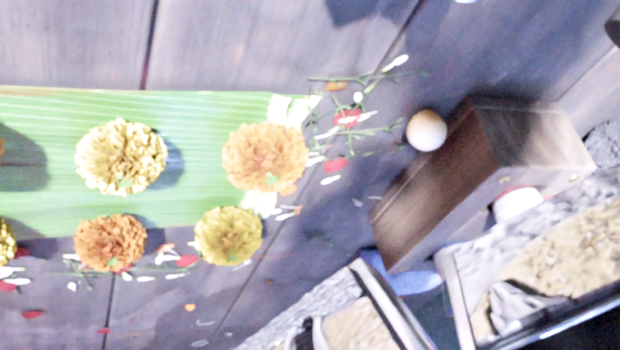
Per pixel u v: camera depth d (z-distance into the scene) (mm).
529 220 66
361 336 66
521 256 60
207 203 420
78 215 393
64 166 339
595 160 464
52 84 287
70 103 296
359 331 68
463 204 391
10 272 441
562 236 59
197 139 348
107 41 272
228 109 330
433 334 2248
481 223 431
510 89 393
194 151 359
